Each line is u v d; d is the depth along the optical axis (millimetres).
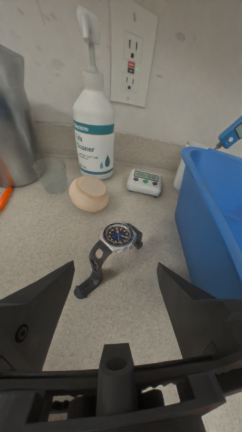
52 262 203
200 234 188
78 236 236
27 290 70
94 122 224
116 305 193
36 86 237
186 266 251
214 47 214
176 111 301
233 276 126
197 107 294
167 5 183
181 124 326
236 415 151
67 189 289
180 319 93
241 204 334
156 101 283
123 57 216
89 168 295
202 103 287
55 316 87
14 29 192
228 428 142
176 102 286
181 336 92
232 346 52
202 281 189
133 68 230
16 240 207
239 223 352
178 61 227
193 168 185
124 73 235
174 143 355
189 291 88
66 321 169
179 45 210
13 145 207
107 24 191
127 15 184
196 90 266
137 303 200
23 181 260
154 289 217
